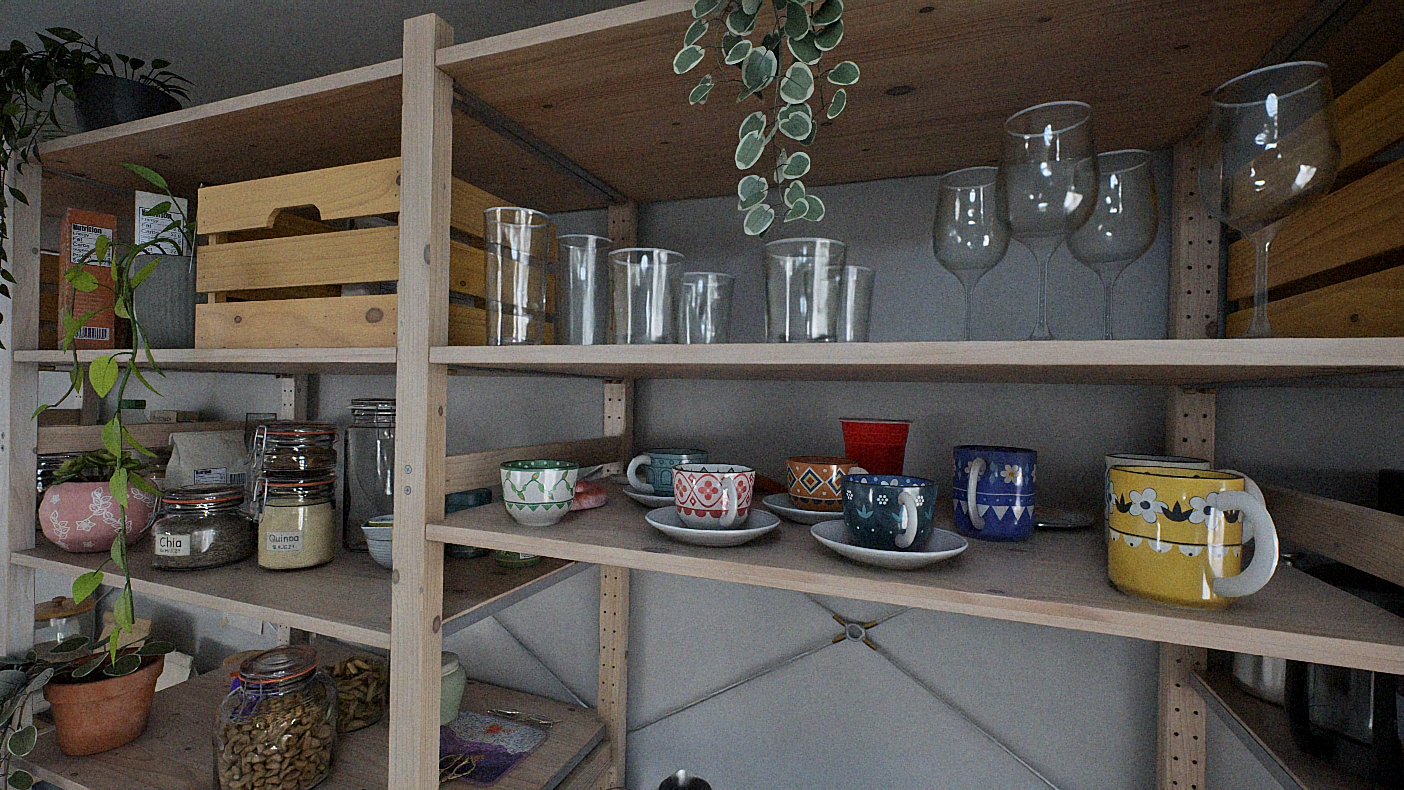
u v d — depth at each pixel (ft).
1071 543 2.116
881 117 2.500
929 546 1.894
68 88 2.845
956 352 1.561
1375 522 1.496
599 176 3.255
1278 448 2.643
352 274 2.430
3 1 3.137
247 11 3.174
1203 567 1.429
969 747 3.080
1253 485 1.812
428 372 2.196
